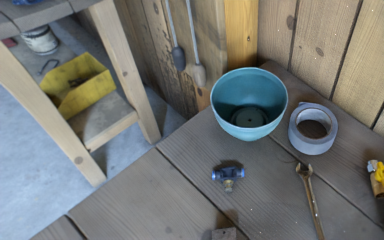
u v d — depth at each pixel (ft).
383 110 2.485
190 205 2.124
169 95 5.639
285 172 2.340
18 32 2.873
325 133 2.585
